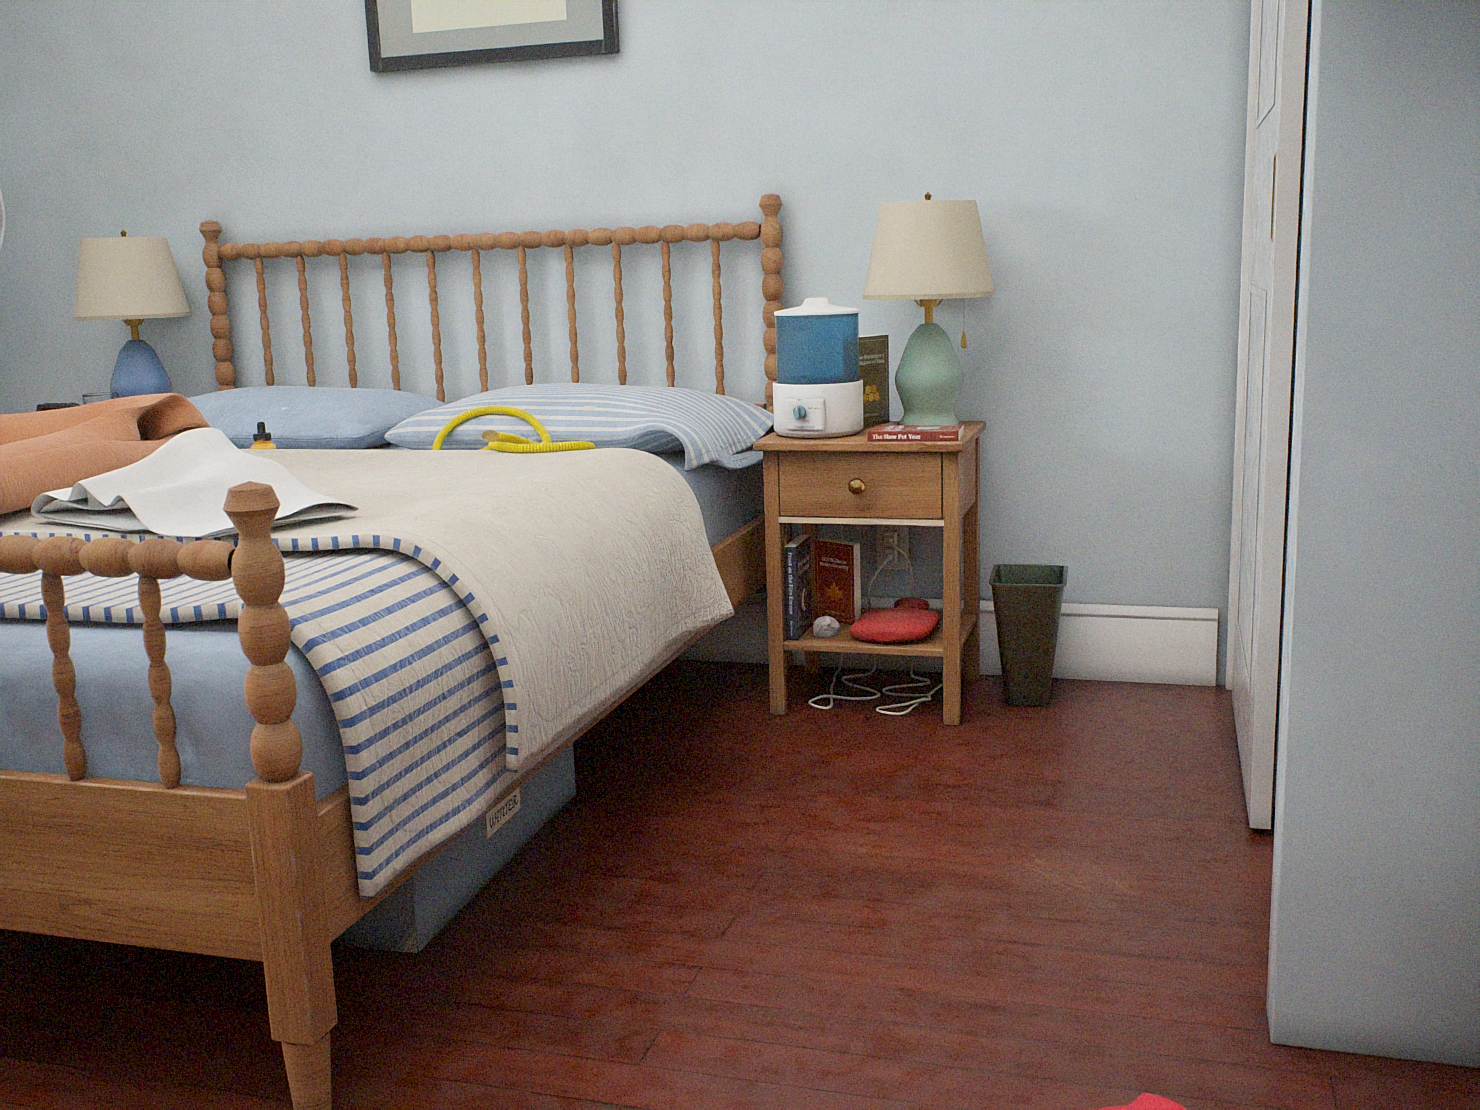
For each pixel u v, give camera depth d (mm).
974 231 2865
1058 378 3074
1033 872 2194
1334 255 1508
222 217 3579
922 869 2219
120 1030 1820
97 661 1510
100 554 1419
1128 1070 1655
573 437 2802
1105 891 2121
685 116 3192
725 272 3237
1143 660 3128
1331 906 1646
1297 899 1655
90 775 1534
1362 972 1651
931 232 2829
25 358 3837
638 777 2661
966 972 1895
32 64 3647
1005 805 2466
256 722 1454
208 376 3684
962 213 2844
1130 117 2928
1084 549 3132
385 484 2252
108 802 1489
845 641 2965
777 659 2978
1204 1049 1694
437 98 3352
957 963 1920
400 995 1884
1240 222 2908
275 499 1374
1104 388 3051
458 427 2890
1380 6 1449
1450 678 1559
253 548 1370
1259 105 2579
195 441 2009
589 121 3257
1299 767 1624
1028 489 3140
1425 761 1584
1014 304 3069
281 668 1402
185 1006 1874
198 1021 1835
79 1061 1750
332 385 3586
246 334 3627
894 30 3027
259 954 1473
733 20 3119
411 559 1783
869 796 2528
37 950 2047
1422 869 1608
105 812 1493
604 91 3233
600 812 2496
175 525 1842
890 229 2869
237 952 1480
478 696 1765
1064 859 2238
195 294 3646
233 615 1519
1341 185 1492
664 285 3235
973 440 2904
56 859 1526
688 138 3200
